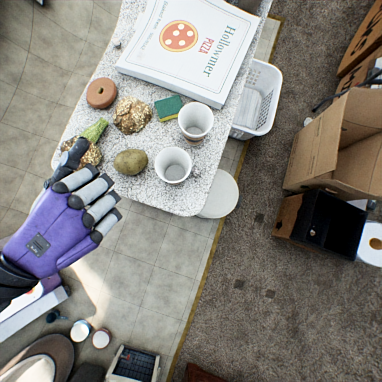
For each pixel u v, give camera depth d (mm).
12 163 1497
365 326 1474
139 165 561
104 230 379
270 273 1490
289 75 1689
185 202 607
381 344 1466
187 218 1507
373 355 1457
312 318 1461
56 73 1598
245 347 1418
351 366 1440
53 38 1629
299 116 1643
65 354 1283
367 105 1096
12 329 1217
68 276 1421
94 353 1366
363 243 1238
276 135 1612
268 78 1484
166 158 554
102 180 401
